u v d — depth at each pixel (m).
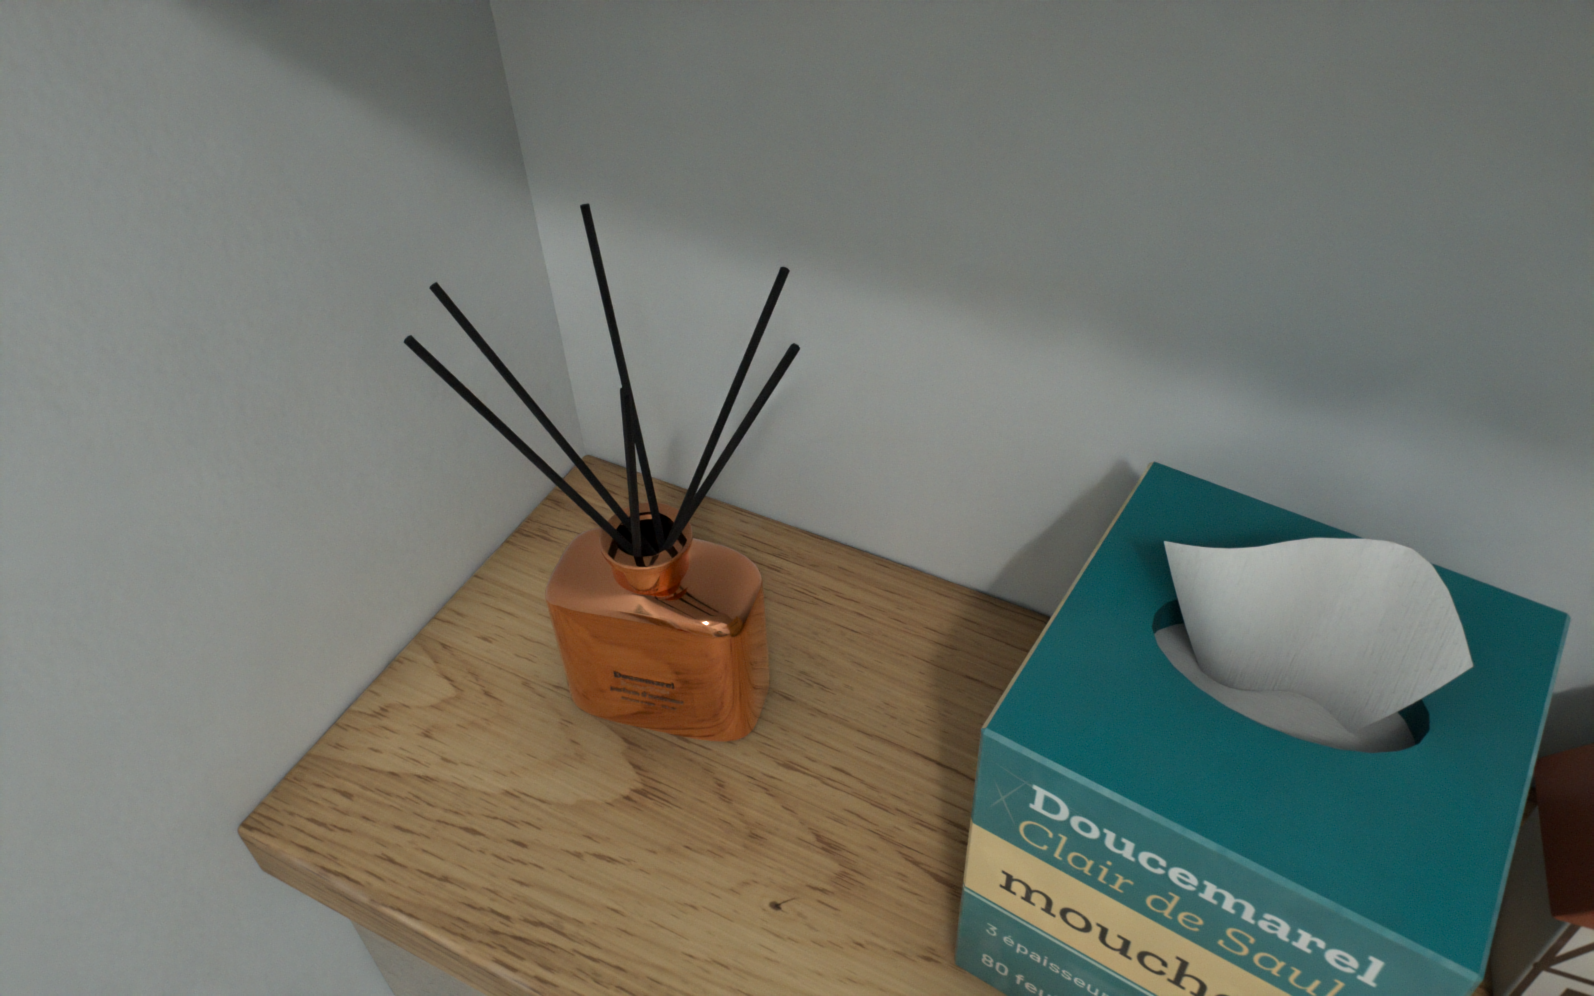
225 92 0.337
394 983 0.538
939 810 0.421
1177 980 0.313
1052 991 0.355
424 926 0.397
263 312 0.371
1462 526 0.373
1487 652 0.309
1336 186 0.325
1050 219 0.372
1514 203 0.307
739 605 0.406
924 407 0.445
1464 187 0.311
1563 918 0.323
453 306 0.358
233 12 0.332
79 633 0.346
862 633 0.479
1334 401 0.366
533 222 0.479
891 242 0.405
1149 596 0.325
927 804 0.423
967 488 0.462
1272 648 0.306
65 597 0.338
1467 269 0.323
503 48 0.432
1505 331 0.329
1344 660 0.305
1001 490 0.454
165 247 0.334
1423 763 0.286
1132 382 0.396
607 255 0.474
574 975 0.383
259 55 0.344
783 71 0.383
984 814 0.318
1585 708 0.394
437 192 0.425
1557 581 0.370
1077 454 0.426
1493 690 0.300
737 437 0.356
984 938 0.360
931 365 0.431
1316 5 0.300
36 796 0.350
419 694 0.464
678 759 0.439
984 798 0.313
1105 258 0.371
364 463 0.432
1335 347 0.355
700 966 0.384
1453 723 0.294
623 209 0.454
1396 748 0.302
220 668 0.399
